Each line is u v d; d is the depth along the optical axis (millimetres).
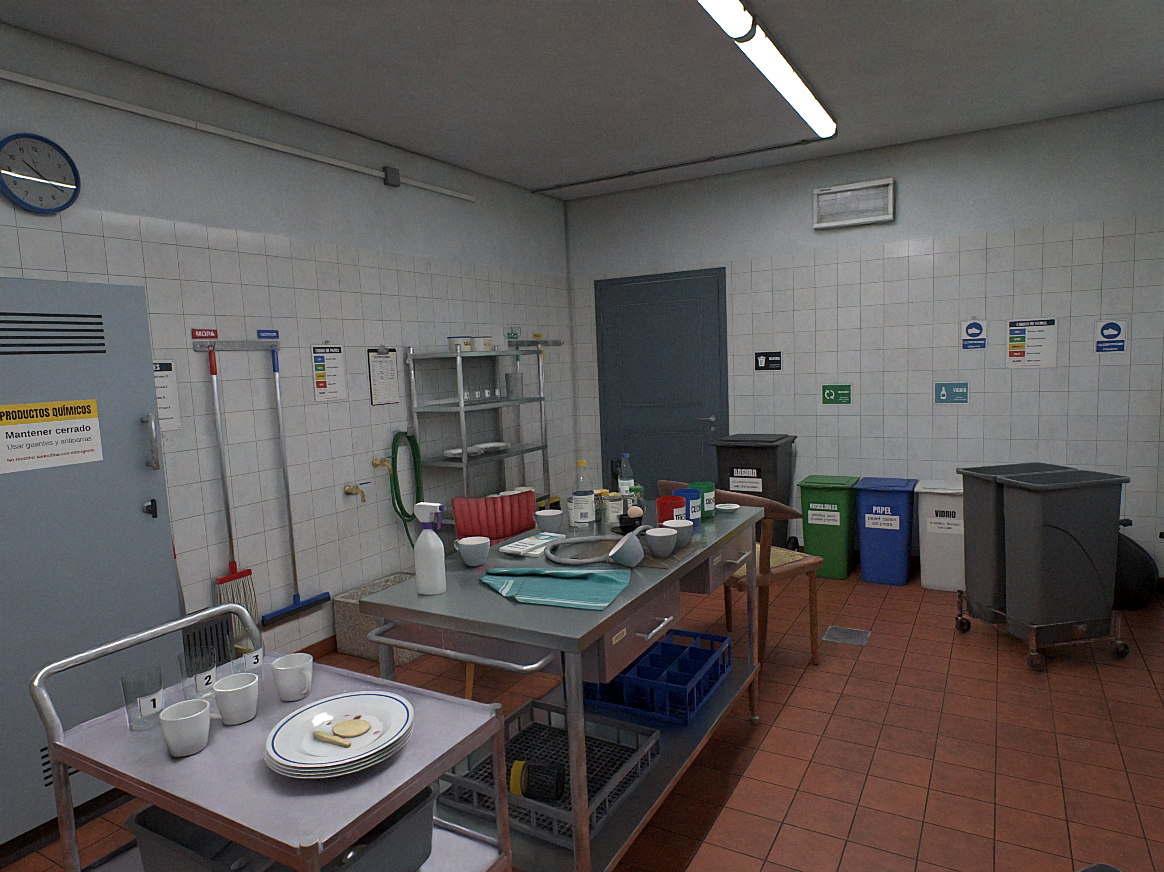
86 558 2474
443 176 4703
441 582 2018
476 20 2769
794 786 2572
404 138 4167
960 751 2745
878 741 2839
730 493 3211
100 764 1267
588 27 2869
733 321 5424
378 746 1224
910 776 2600
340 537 4016
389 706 1362
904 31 3034
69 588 2430
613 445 6037
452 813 2095
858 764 2689
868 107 3983
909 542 4716
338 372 3977
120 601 2572
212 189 3335
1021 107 4100
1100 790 2473
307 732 1310
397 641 1851
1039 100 3992
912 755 2732
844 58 3291
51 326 2372
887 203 4810
